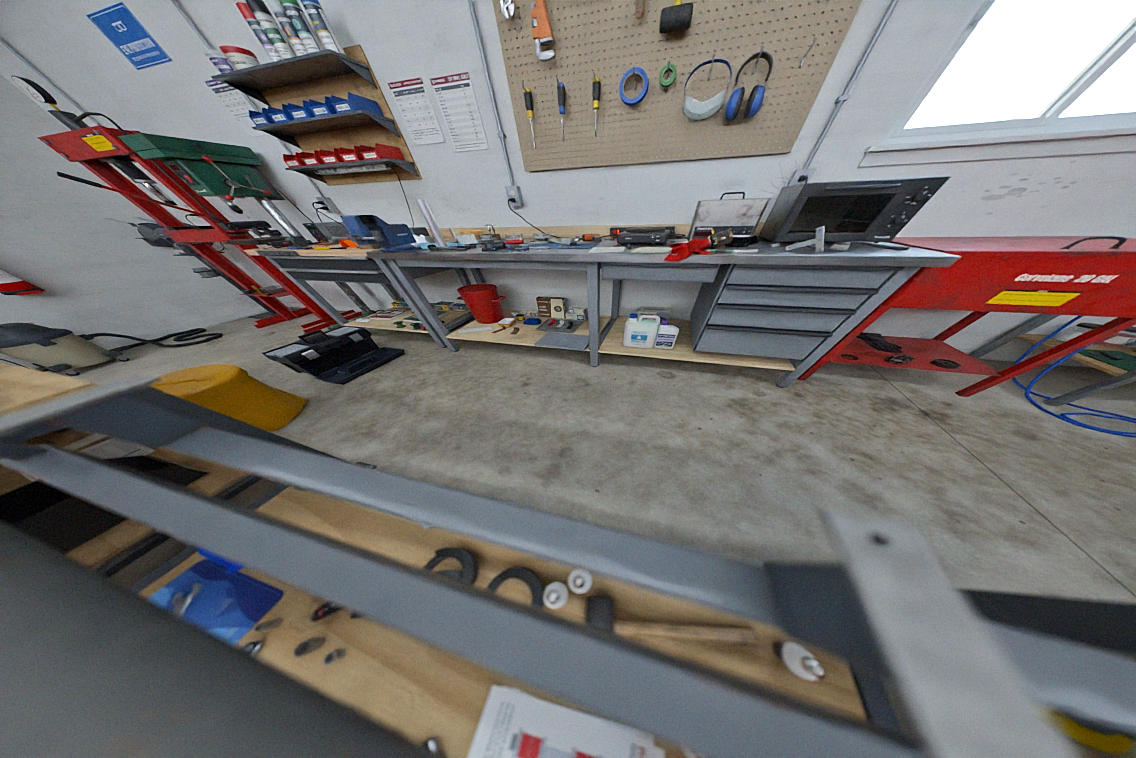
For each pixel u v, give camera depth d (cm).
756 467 99.7
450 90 115.5
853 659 13.7
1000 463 98.1
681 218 136.2
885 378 146.6
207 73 131.5
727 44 88.7
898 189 82.8
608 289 182.2
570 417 126.6
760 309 104.1
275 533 26.3
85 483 32.0
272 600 55.5
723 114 101.9
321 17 99.6
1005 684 11.1
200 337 227.7
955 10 76.3
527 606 22.8
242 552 24.9
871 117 95.5
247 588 57.4
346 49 111.8
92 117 165.0
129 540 66.6
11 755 13.4
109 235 196.7
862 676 45.1
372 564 23.7
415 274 163.1
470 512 27.6
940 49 81.7
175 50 126.7
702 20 86.0
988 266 85.5
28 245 172.8
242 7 101.4
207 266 241.7
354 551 25.3
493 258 110.8
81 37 131.2
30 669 16.0
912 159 100.9
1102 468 95.1
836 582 15.8
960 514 82.8
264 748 13.8
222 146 144.6
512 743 39.6
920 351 138.9
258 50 119.6
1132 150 88.1
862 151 102.8
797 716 16.1
